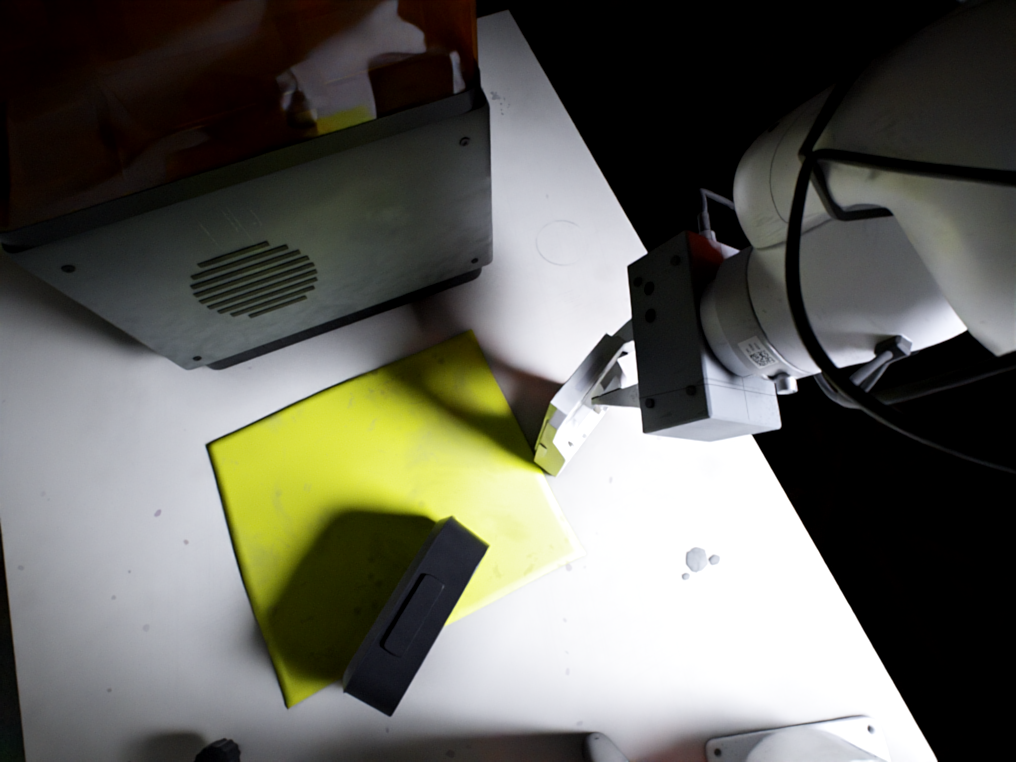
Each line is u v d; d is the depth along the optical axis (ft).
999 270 0.501
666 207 4.619
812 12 4.659
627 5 4.990
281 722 1.305
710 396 0.964
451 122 1.036
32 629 1.367
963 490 3.853
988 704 3.417
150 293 1.131
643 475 1.505
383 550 1.428
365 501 1.469
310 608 1.383
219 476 1.491
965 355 4.192
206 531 1.448
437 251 1.402
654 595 1.404
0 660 1.476
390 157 1.053
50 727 1.298
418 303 1.673
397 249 1.328
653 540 1.449
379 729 1.302
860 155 0.541
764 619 1.387
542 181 1.826
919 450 3.946
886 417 0.412
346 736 1.296
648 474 1.506
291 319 1.421
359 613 1.380
